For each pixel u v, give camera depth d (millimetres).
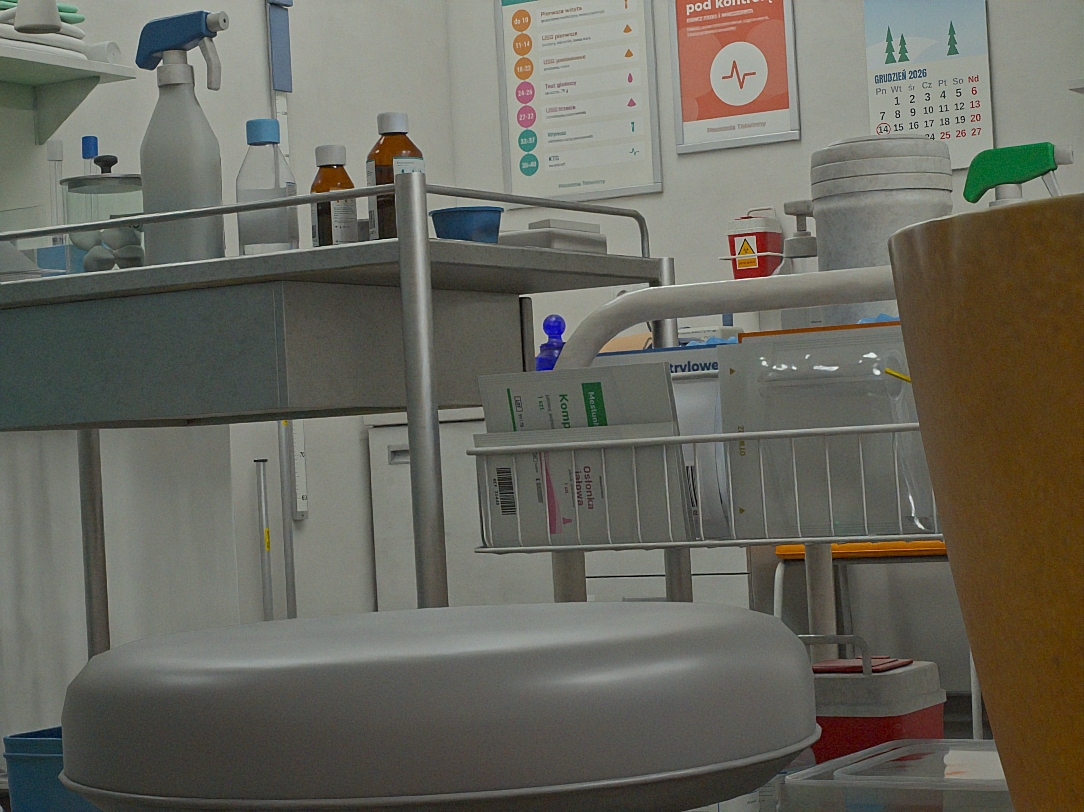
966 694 5587
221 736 898
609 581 5512
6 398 2185
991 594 313
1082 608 293
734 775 935
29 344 2170
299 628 1052
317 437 5705
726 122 5886
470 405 2390
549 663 898
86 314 2136
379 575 5836
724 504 1731
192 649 970
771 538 1670
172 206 2099
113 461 4428
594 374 1676
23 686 4541
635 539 1670
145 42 2126
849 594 5740
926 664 2107
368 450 5883
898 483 1559
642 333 5825
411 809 881
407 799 876
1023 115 5510
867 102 5705
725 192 5897
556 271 2122
